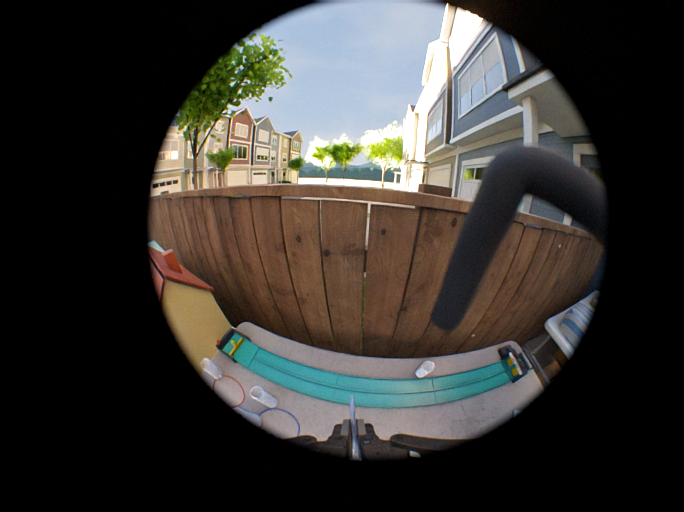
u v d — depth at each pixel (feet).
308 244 1.486
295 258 1.555
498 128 6.951
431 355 2.177
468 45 6.091
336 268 1.562
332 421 0.567
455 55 8.841
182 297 0.589
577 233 1.227
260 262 1.622
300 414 0.553
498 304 1.714
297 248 1.511
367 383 0.982
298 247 1.506
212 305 0.977
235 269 1.728
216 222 1.478
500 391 0.668
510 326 1.958
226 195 1.304
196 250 1.735
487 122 7.152
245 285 1.820
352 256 1.504
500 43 3.027
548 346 1.841
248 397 0.489
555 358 1.344
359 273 1.568
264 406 0.488
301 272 1.614
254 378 0.703
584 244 1.320
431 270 1.523
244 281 1.790
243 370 0.719
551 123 2.667
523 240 1.368
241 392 0.495
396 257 1.486
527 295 1.694
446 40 8.966
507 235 1.359
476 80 7.096
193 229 1.570
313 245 1.487
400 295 1.648
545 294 1.703
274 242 1.506
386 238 1.425
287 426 0.399
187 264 1.991
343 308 1.766
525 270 1.510
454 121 12.396
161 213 1.553
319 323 1.925
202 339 0.672
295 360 1.077
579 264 1.479
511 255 1.438
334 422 0.562
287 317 1.960
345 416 0.636
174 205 1.433
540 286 1.624
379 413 0.694
